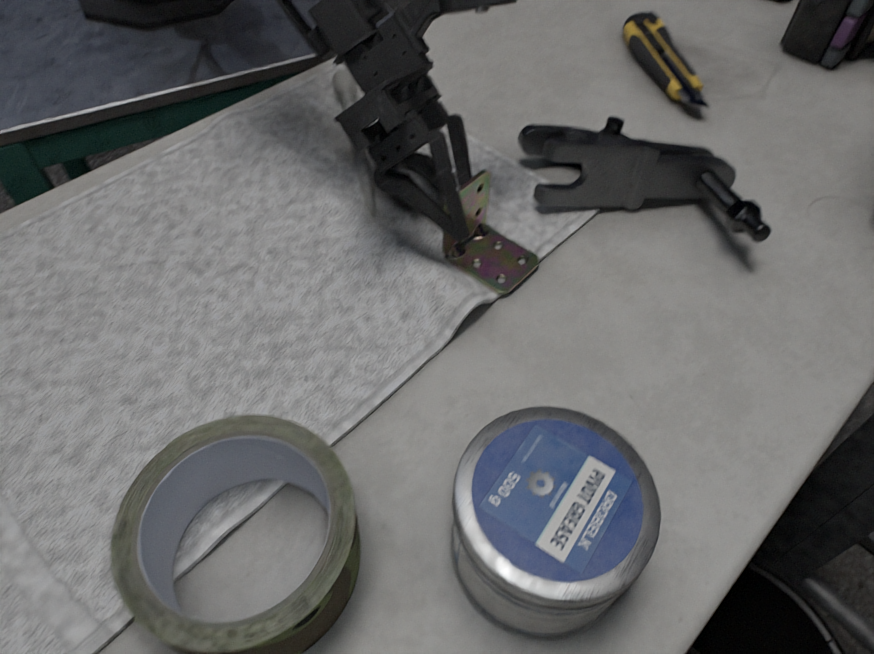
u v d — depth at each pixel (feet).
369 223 1.655
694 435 1.344
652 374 1.437
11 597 1.117
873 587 3.516
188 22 2.550
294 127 1.971
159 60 2.374
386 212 1.734
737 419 1.369
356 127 1.277
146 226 1.691
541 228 1.707
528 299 1.569
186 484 1.119
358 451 1.311
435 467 1.291
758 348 1.486
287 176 1.783
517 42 2.325
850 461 2.427
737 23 2.429
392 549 1.189
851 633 2.943
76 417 1.336
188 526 1.193
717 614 3.027
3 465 1.270
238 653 0.927
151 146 1.924
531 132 1.788
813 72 2.222
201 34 2.494
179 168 1.842
